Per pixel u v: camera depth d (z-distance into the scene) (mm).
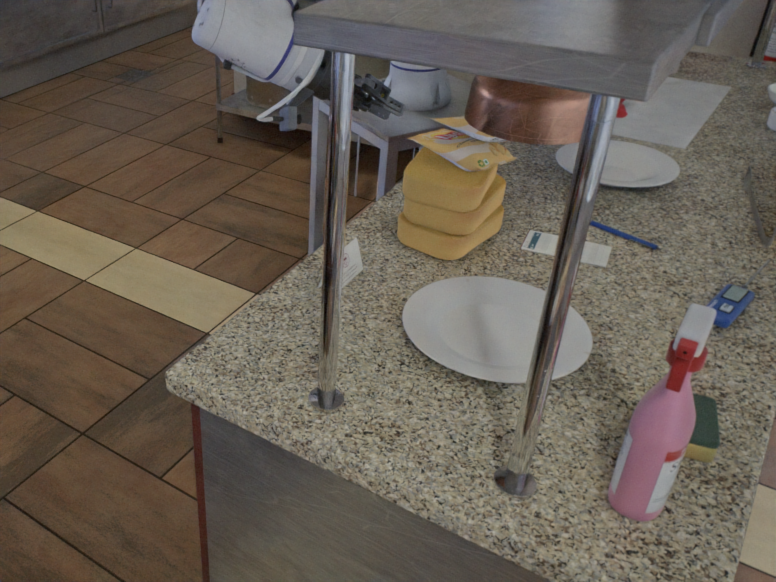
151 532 2027
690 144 1760
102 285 3046
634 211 1511
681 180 1612
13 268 3187
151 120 4532
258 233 3339
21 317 2885
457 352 1159
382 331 1222
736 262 1343
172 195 3686
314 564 1174
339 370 1147
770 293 1261
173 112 4621
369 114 2233
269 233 3335
